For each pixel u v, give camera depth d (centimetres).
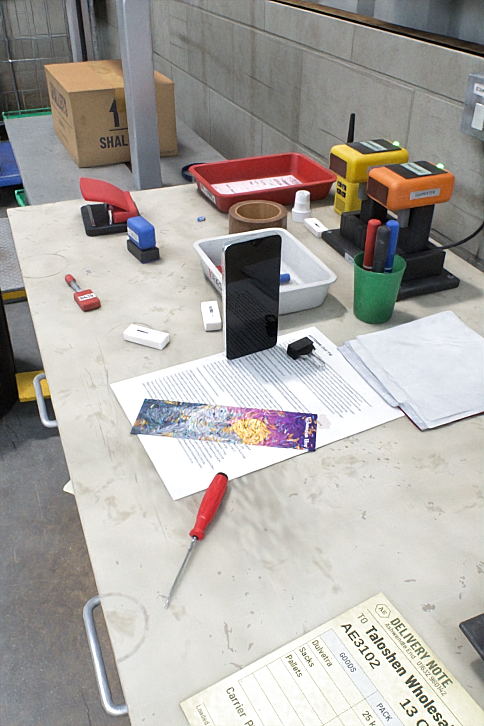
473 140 101.1
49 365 81.2
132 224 103.5
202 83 215.5
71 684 137.4
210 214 121.7
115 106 168.3
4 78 449.6
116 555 57.3
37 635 146.7
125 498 62.9
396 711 45.8
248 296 77.6
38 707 133.3
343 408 74.1
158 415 72.9
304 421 72.1
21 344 245.4
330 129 142.4
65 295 95.9
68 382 78.3
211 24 196.2
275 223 107.6
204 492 63.6
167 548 58.0
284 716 45.5
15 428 205.6
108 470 66.0
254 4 164.8
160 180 157.7
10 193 376.6
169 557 57.1
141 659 49.3
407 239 95.9
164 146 179.8
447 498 63.0
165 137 178.4
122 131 172.5
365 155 96.3
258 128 179.6
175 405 74.4
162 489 63.9
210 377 79.0
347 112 134.3
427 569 56.2
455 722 45.1
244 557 57.2
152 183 157.2
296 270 100.2
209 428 71.1
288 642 50.5
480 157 100.5
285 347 84.4
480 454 68.1
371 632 50.9
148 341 84.1
